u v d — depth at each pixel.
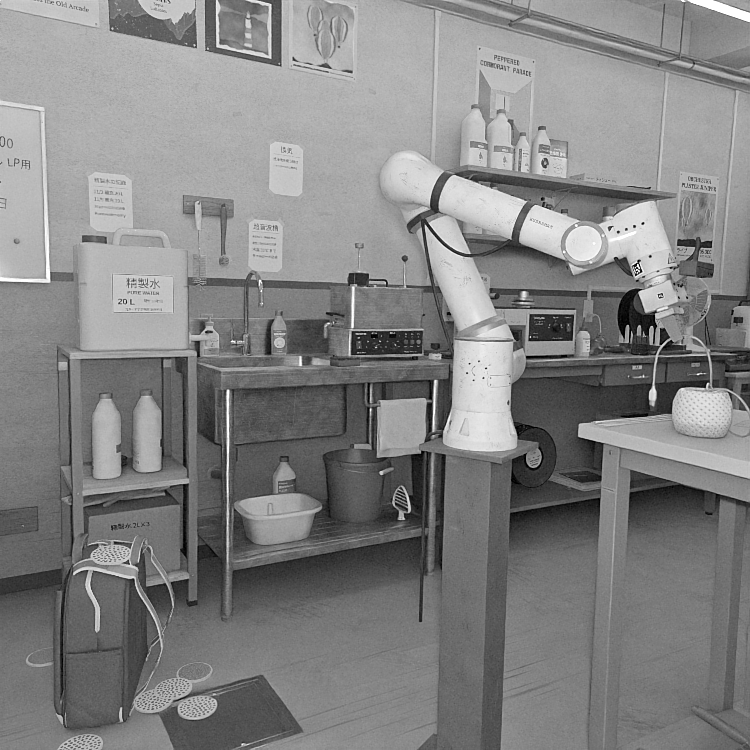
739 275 4.477
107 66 2.510
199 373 2.426
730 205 4.357
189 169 2.687
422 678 2.008
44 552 2.570
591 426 1.366
